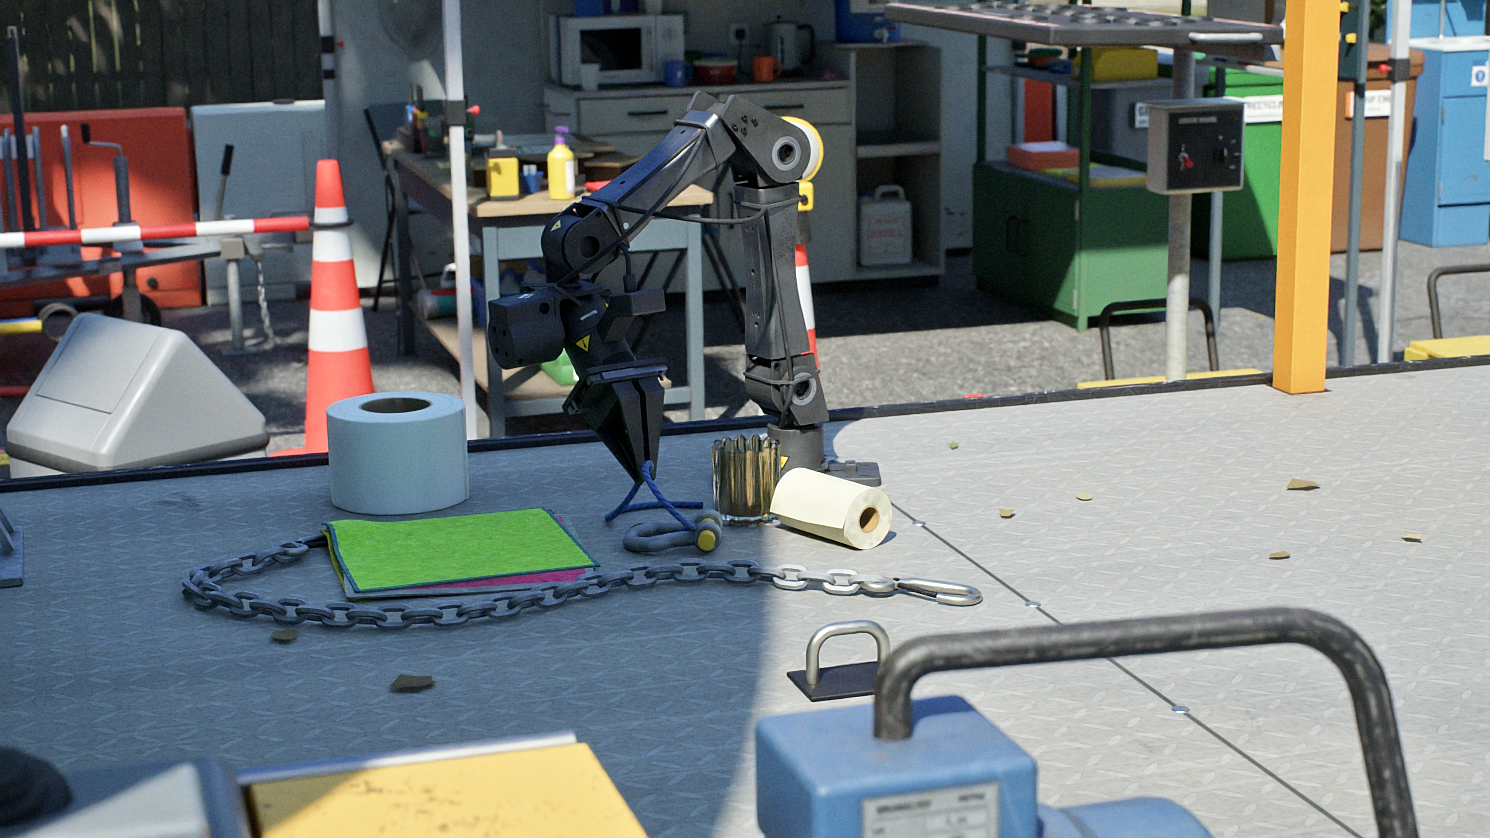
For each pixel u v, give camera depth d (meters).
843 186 9.250
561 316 2.456
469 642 2.115
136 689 2.007
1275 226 9.982
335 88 9.228
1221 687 1.964
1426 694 1.939
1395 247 7.319
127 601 2.254
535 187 6.805
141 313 8.378
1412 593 2.207
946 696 1.042
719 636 2.119
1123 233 8.500
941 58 9.276
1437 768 1.780
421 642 2.117
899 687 0.984
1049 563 2.324
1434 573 2.268
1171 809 1.043
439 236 9.473
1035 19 5.022
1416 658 2.027
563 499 2.596
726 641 2.105
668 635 2.124
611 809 0.974
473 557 2.343
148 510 2.582
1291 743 1.836
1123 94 9.596
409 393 2.652
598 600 2.231
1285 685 1.966
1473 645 2.058
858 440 2.841
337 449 2.553
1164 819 1.034
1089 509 2.517
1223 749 1.826
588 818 0.965
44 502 2.623
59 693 2.001
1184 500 2.546
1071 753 1.824
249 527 2.506
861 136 9.787
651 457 2.420
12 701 1.983
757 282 2.577
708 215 9.075
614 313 2.389
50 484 2.681
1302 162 2.986
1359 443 2.782
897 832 0.956
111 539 2.470
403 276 8.280
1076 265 8.473
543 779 1.008
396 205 8.227
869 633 1.981
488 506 2.573
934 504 2.548
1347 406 2.973
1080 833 1.028
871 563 2.335
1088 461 2.721
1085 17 5.181
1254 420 2.907
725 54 9.435
